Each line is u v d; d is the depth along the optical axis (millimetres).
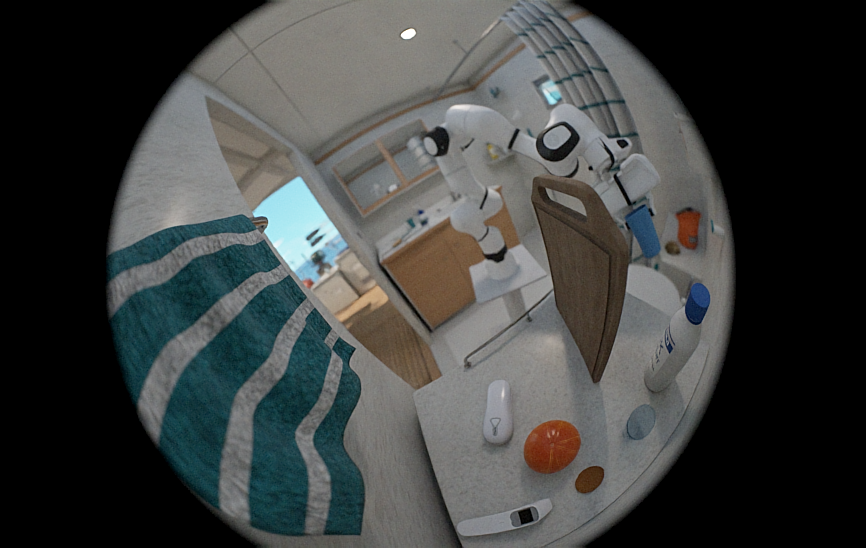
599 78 212
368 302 3271
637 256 579
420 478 247
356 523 53
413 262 1497
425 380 1375
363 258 1289
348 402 169
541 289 1436
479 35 537
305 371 144
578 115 219
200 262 83
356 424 252
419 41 546
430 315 1702
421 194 1768
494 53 814
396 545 68
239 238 148
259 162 872
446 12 287
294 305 206
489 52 799
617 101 244
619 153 194
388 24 331
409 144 1453
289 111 663
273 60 241
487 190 708
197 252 82
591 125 210
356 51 472
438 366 1428
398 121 1457
